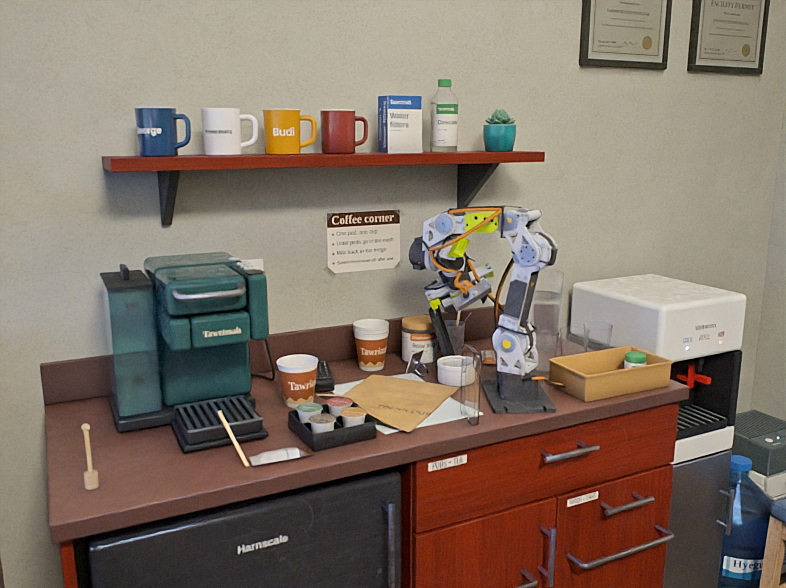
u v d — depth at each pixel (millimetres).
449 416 1444
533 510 1496
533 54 1910
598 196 2106
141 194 1538
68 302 1515
